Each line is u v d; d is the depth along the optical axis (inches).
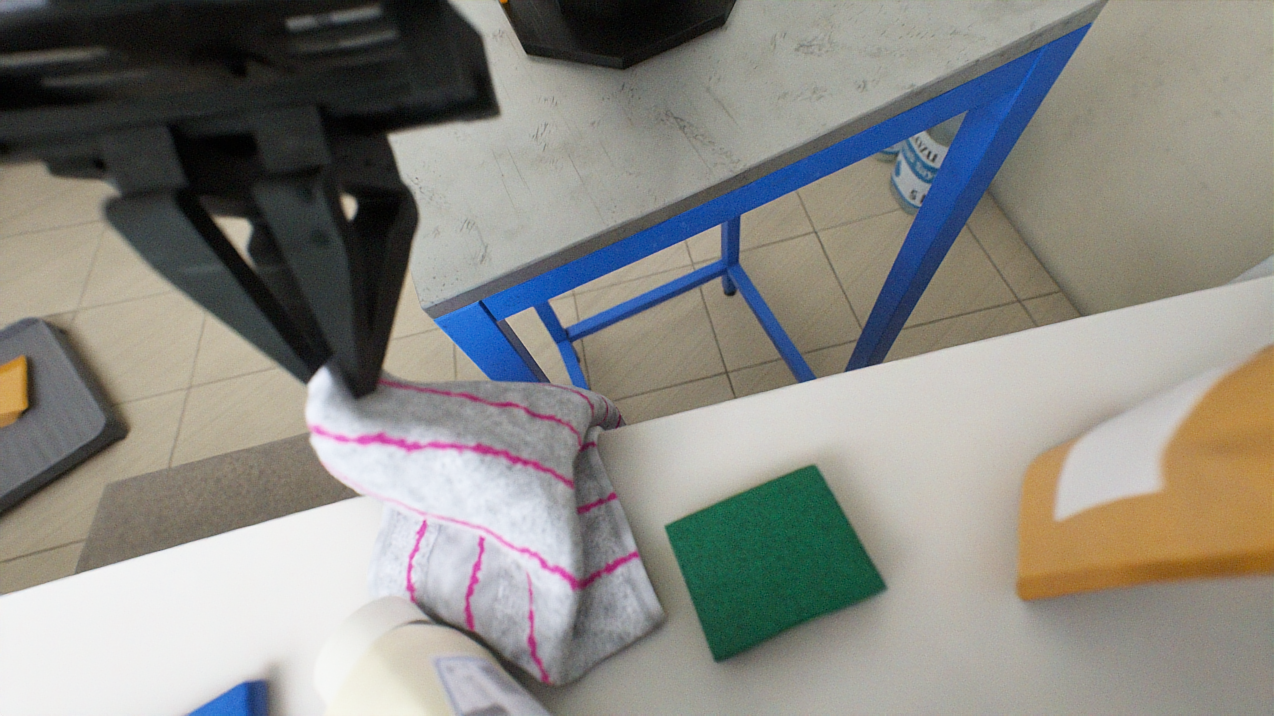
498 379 17.35
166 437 55.97
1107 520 7.78
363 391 8.00
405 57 6.45
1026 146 50.47
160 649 11.45
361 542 11.81
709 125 14.98
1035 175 50.20
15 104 7.36
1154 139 40.15
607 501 11.20
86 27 6.23
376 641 8.66
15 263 69.30
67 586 12.32
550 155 15.30
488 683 8.70
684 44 16.63
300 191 6.44
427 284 13.73
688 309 54.80
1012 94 16.59
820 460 11.26
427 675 8.23
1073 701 9.19
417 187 15.37
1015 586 9.91
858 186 58.98
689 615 10.29
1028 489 10.31
